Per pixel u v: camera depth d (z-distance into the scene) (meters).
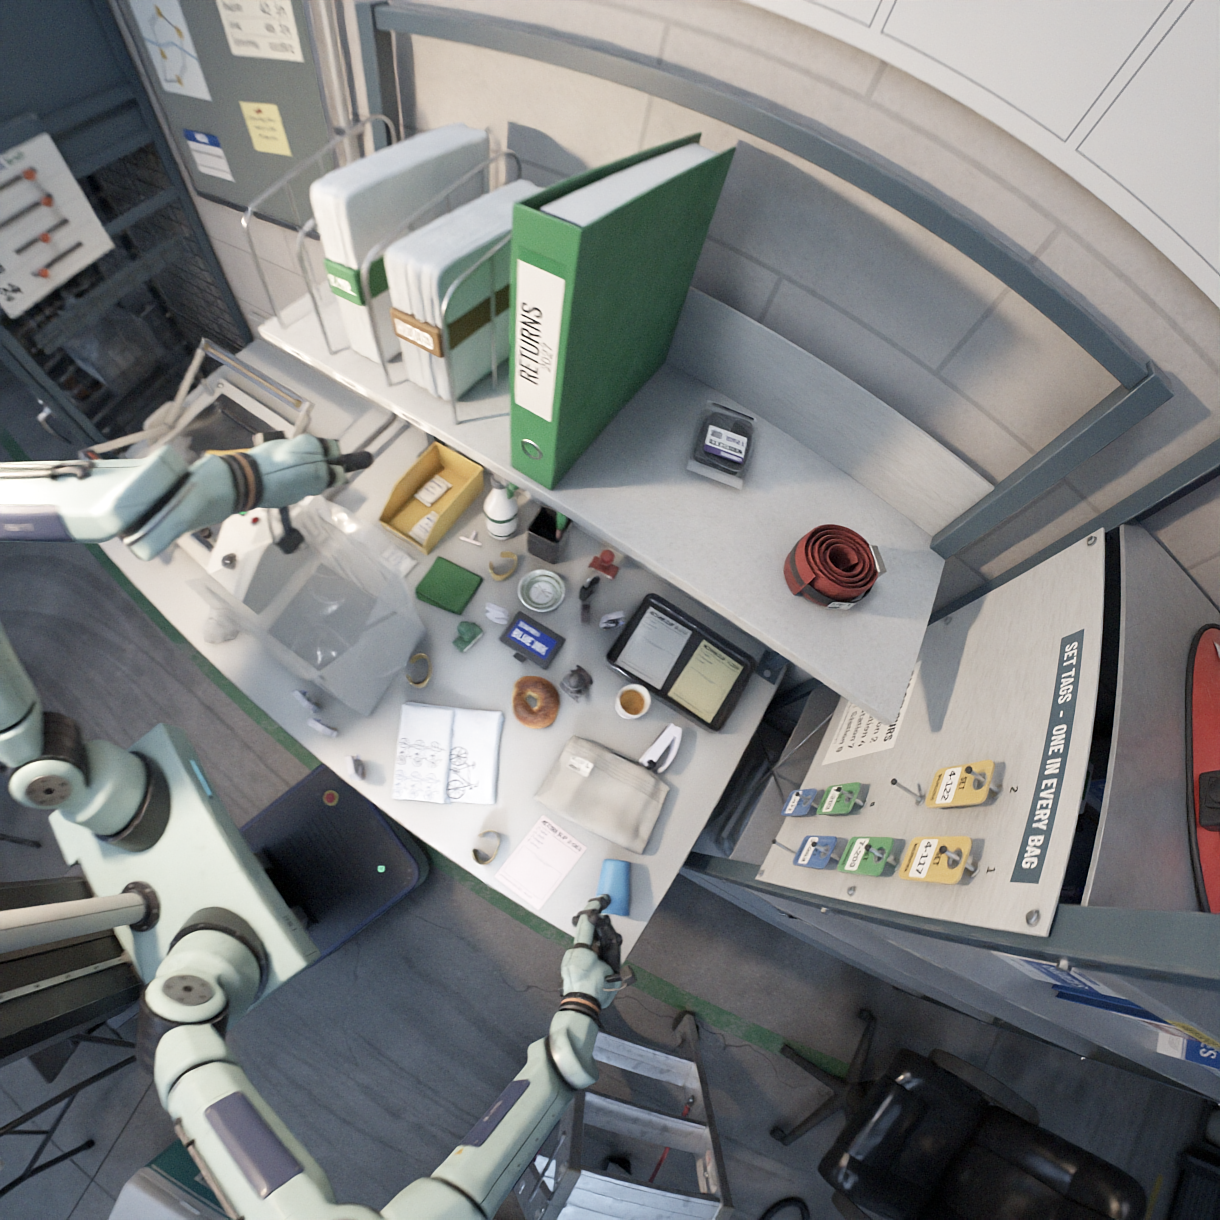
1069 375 0.390
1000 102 0.245
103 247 0.700
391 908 1.495
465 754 0.945
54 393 0.787
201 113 0.569
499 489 0.961
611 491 0.553
